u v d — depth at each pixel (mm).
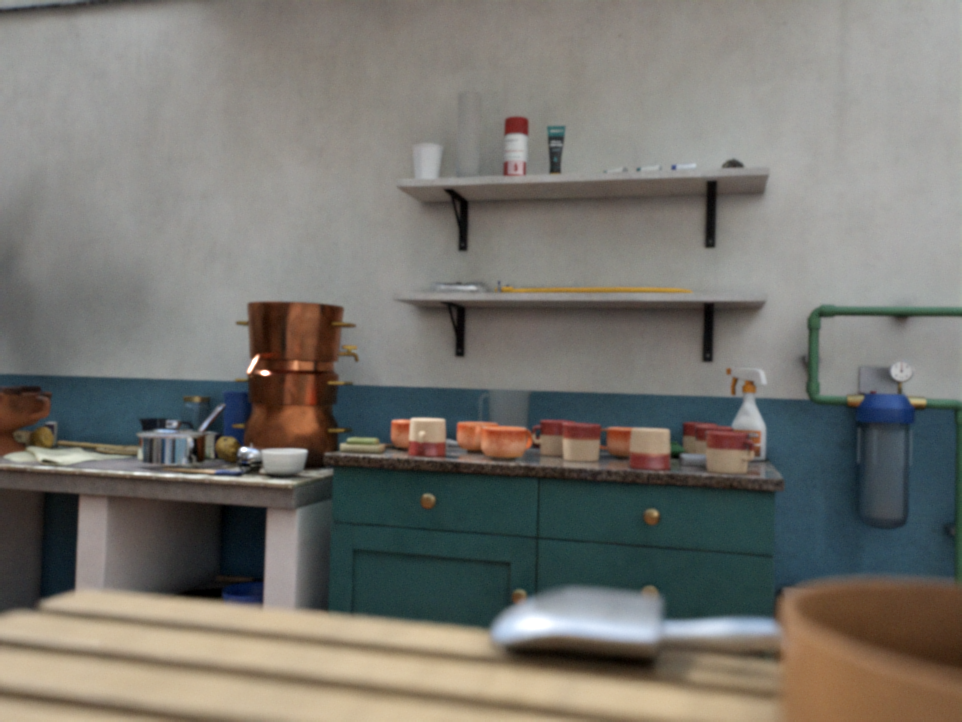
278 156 2613
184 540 2433
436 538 1887
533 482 1835
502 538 1849
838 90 2207
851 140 2195
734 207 2264
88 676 597
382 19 2539
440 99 2485
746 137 2262
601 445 2269
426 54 2500
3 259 2862
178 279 2690
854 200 2189
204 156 2679
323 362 2300
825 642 455
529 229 2405
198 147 2686
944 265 2131
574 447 1931
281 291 2597
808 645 470
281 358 2242
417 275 2486
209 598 2339
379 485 1925
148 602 790
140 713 554
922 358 2137
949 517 2111
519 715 549
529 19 2424
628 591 1777
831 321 2194
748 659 2207
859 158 2189
